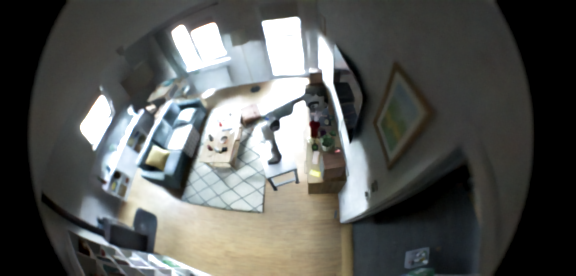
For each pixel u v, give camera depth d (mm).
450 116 290
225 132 2567
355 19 912
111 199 2109
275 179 2419
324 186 1774
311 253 1688
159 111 3247
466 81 193
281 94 3603
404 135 579
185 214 2209
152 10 446
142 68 1092
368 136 1060
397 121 634
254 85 3779
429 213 1538
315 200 2128
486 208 97
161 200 2401
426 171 412
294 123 3026
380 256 1438
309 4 2374
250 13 2575
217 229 2031
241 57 3473
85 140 1393
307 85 2688
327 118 2031
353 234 1733
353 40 1077
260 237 1914
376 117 862
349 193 1572
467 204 1249
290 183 2344
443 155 320
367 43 839
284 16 2654
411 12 333
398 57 542
